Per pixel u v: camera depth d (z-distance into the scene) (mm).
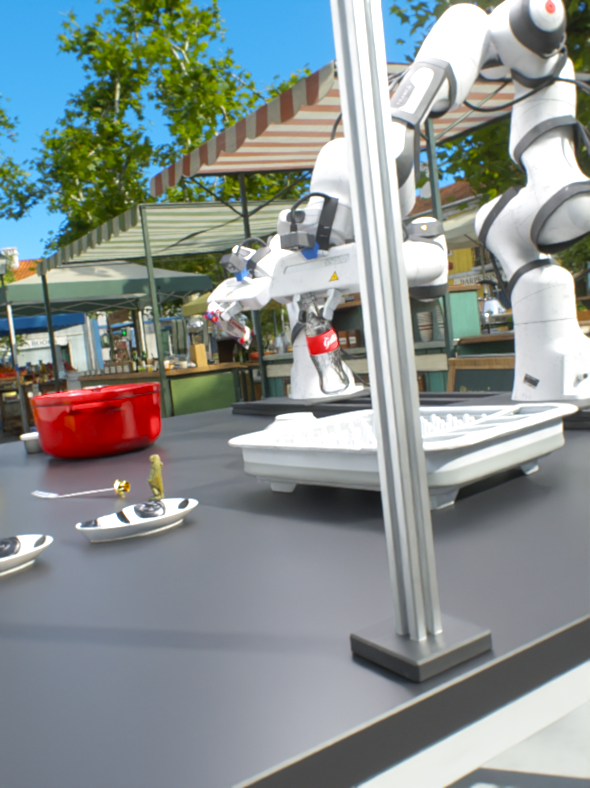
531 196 1283
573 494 763
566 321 1305
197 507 903
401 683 396
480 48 1253
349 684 401
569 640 447
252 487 992
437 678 397
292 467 866
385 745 366
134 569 666
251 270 1669
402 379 420
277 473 886
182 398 6338
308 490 932
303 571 607
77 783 335
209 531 776
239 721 375
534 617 463
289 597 549
